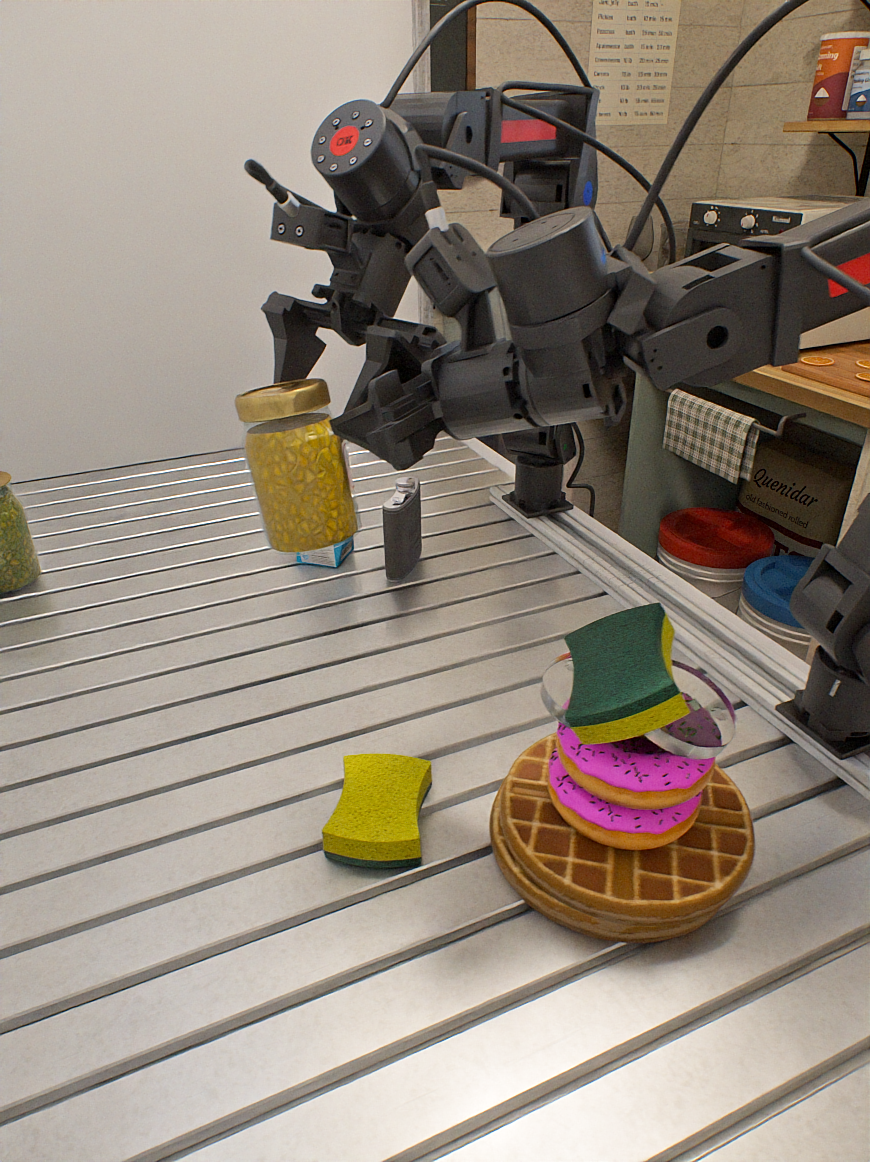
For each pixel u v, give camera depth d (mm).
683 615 833
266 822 603
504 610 862
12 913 536
